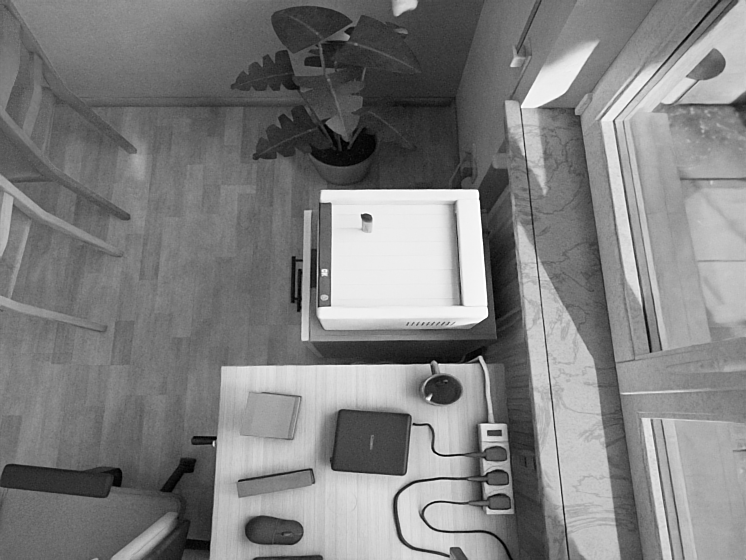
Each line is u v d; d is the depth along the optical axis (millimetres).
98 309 2039
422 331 1430
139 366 1981
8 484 1243
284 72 1608
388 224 1322
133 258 2099
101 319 2029
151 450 1899
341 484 1208
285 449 1227
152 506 1426
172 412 1937
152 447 1902
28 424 1917
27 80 2115
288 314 2045
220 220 2149
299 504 1195
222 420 1243
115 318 2031
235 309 2047
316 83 1481
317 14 1527
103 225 2136
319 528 1181
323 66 1630
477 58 1833
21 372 1969
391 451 1184
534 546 1355
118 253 2070
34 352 1990
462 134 2117
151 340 2009
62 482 1246
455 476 1216
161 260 2098
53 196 2168
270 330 2026
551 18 1123
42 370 1972
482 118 1767
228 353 1999
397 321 1275
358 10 1758
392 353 1791
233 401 1256
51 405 1937
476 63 1849
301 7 1559
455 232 1321
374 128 1639
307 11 1541
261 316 2041
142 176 2198
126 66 2035
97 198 1927
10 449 1893
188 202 2169
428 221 1326
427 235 1316
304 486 1164
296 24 1521
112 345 2002
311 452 1226
